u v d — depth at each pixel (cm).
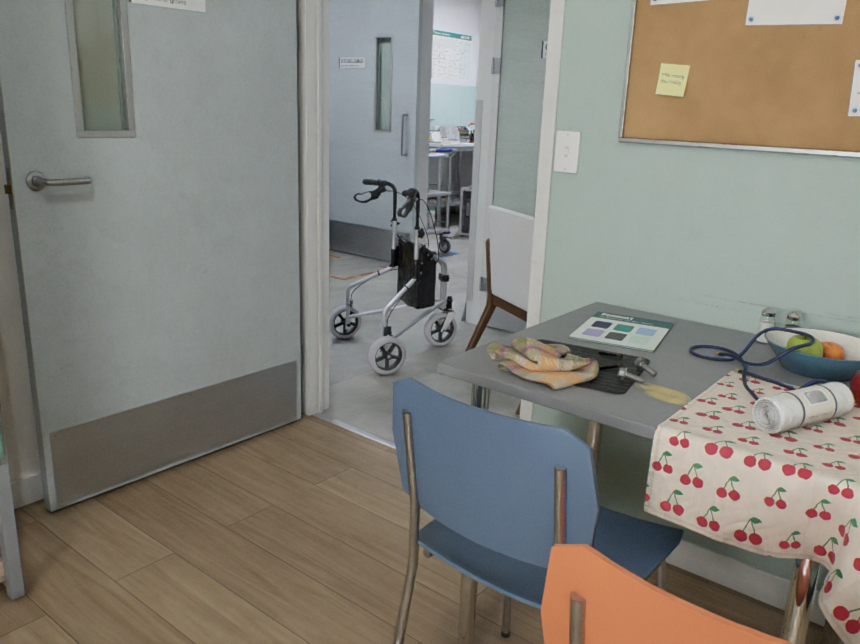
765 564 202.1
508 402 334.0
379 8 571.5
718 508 124.8
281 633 184.2
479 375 152.7
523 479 114.8
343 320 410.3
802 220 179.9
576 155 212.7
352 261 614.5
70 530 223.8
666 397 144.3
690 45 187.2
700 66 186.6
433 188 874.6
